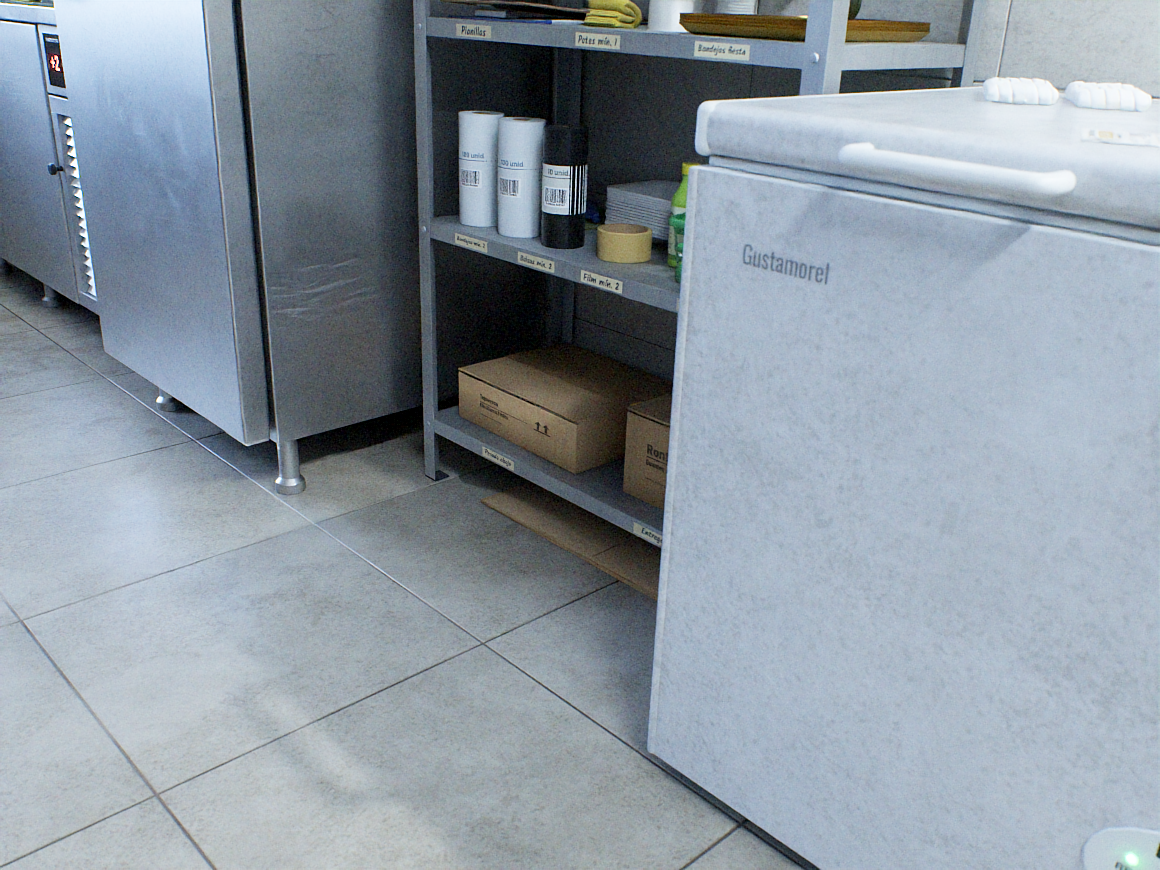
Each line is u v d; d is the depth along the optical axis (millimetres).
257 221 1852
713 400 1146
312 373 2017
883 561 1033
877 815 1117
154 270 2083
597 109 2134
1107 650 886
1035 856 987
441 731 1453
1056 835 965
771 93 1822
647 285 1609
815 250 1003
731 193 1060
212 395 2021
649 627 1712
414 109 1994
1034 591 922
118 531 1943
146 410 2492
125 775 1349
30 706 1469
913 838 1089
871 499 1025
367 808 1311
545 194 1790
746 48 1374
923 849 1083
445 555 1905
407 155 2014
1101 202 804
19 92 2703
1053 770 951
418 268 2112
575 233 1806
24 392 2571
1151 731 875
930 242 915
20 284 3463
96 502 2047
